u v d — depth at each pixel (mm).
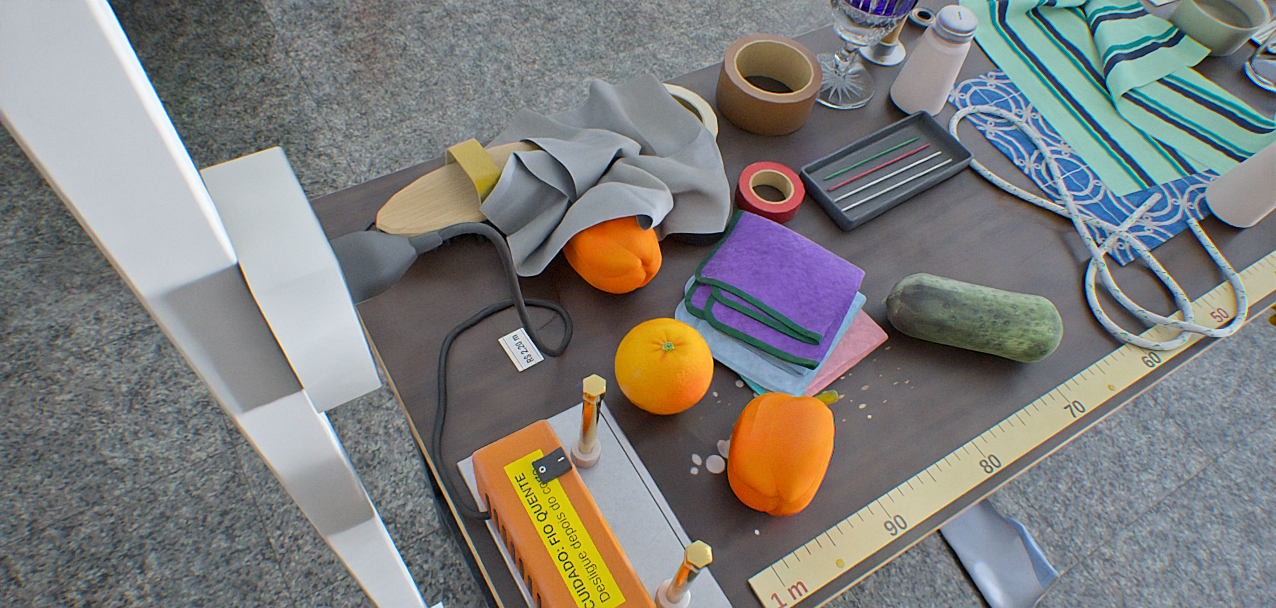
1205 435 1684
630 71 2092
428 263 683
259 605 1317
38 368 1492
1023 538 1486
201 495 1401
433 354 638
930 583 1454
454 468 590
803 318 661
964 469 629
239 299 357
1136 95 897
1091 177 823
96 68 246
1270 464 1663
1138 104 890
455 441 601
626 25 2188
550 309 671
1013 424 655
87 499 1377
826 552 581
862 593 1432
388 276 408
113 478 1400
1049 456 1619
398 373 626
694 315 670
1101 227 774
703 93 831
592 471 594
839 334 672
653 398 584
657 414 630
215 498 1401
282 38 2021
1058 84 895
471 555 1202
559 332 661
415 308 658
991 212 784
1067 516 1553
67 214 1678
